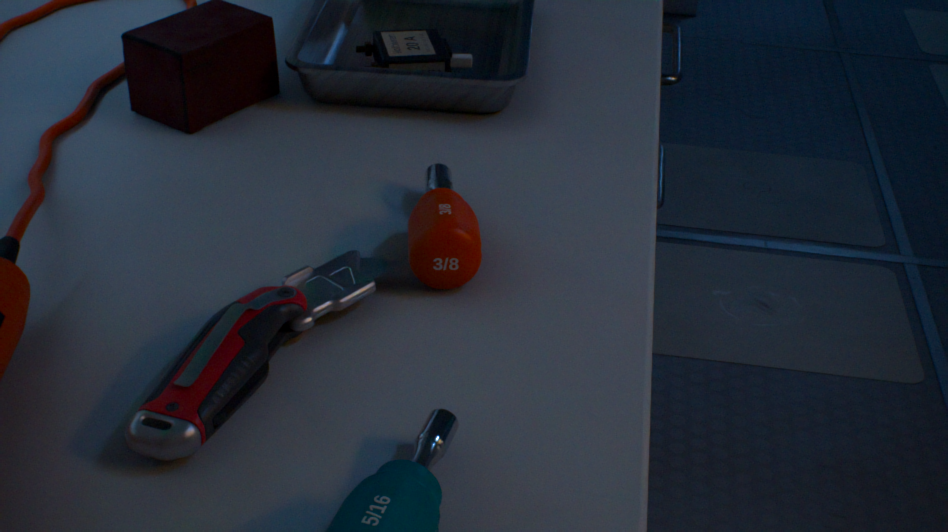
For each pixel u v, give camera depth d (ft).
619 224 2.015
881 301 6.929
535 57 2.616
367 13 2.761
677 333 6.567
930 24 10.871
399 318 1.754
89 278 1.807
